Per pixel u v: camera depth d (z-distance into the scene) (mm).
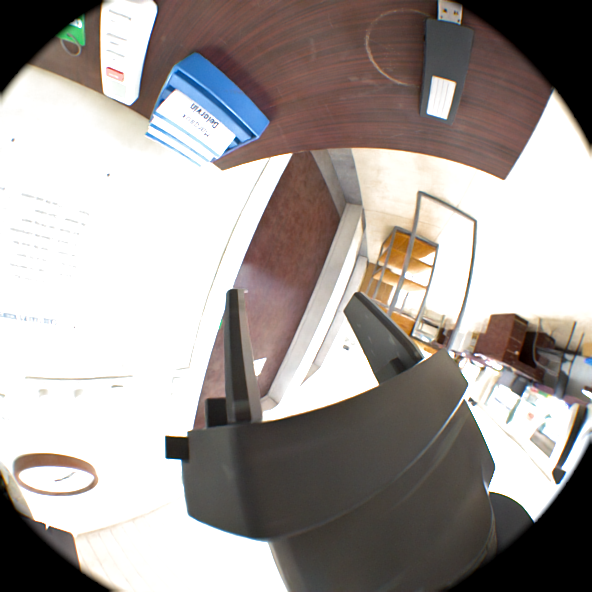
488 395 2919
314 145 142
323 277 1320
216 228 327
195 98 74
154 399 316
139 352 265
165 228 241
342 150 724
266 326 949
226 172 284
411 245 732
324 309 1277
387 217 1179
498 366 991
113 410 214
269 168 356
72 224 108
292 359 1355
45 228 70
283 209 694
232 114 100
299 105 92
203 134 112
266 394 1415
